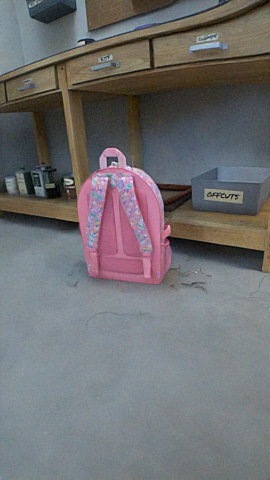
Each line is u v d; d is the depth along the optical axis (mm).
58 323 836
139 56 962
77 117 1289
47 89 1251
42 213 1653
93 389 611
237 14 748
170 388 599
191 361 664
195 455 456
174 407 555
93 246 997
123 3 1496
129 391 600
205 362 658
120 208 918
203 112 1535
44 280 1091
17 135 2209
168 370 645
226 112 1468
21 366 686
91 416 549
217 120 1510
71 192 1593
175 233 1187
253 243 1018
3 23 1904
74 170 1364
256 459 438
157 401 571
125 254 990
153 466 445
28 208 1712
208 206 1198
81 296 963
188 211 1238
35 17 1744
